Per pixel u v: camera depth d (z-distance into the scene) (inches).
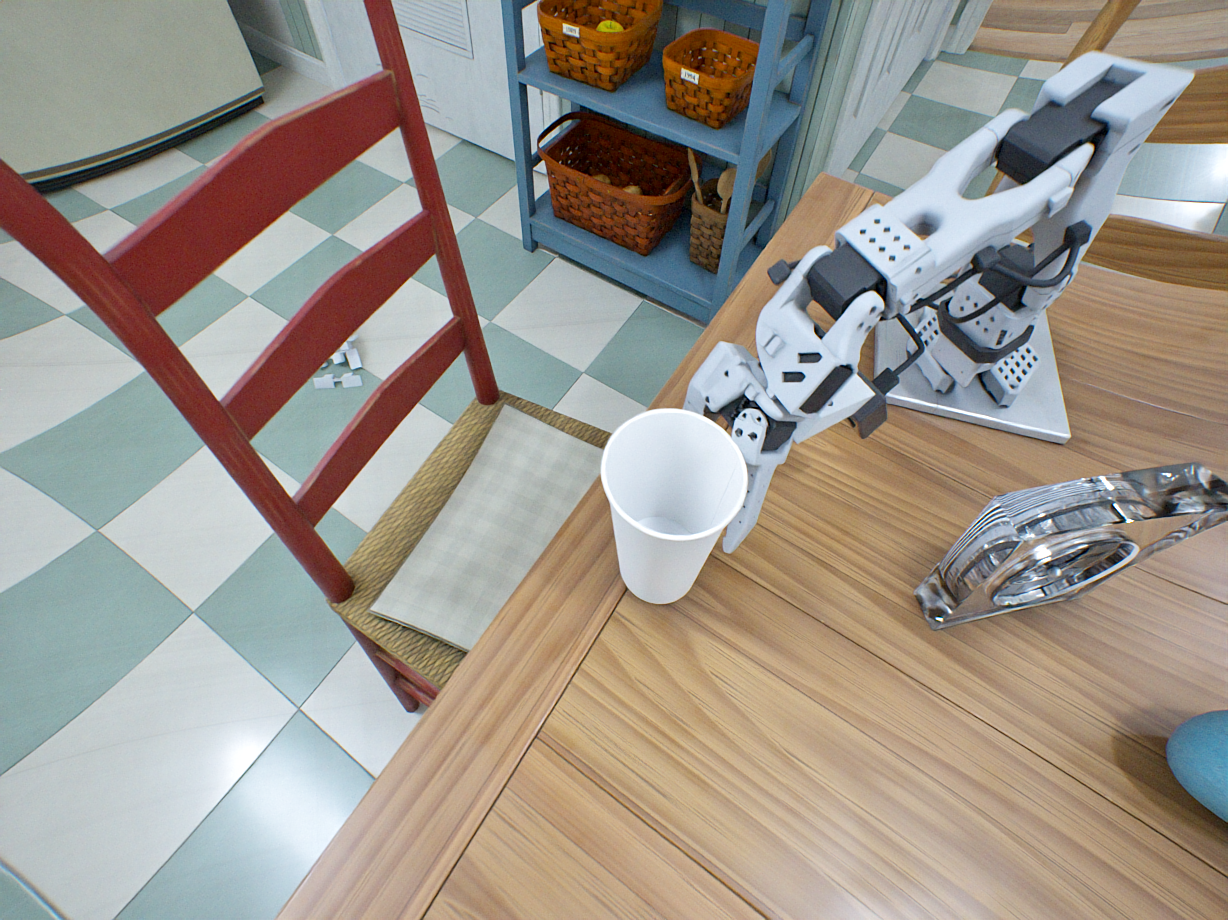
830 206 28.91
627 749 15.84
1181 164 83.68
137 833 40.89
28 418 58.78
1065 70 14.59
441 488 34.14
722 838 14.78
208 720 44.27
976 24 100.85
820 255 14.69
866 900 14.18
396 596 29.71
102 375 61.89
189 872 39.68
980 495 20.25
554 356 64.50
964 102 95.07
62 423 58.54
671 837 14.78
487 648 17.20
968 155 14.72
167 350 19.57
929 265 13.80
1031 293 17.69
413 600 29.53
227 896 38.96
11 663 46.83
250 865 39.68
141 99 78.78
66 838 41.14
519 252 73.65
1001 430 21.76
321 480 27.43
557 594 18.10
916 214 14.67
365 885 14.15
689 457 16.98
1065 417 21.55
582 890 14.16
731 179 56.14
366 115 24.27
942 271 14.24
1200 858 15.29
